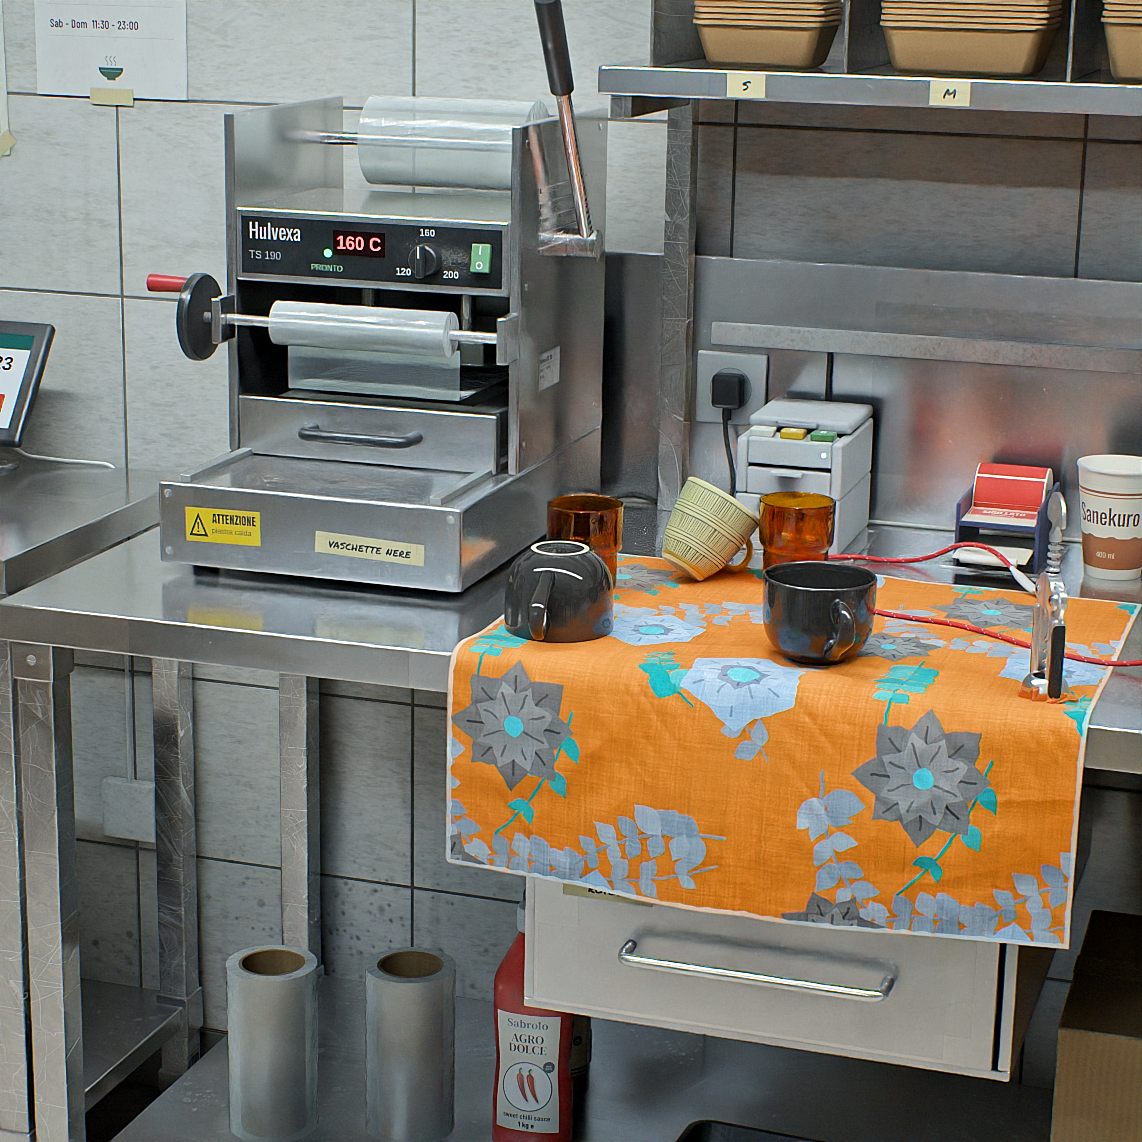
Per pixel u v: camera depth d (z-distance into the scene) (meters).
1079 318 2.794
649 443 2.989
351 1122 2.908
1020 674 2.336
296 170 2.849
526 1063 2.805
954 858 2.241
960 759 2.224
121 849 3.395
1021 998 2.364
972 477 2.875
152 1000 3.366
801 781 2.264
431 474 2.675
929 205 2.845
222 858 3.347
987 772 2.218
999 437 2.854
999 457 2.859
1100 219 2.789
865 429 2.830
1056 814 2.209
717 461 2.967
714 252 2.937
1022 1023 2.393
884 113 2.837
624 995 2.419
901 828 2.246
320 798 3.279
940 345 2.838
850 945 2.332
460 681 2.367
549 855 2.370
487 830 2.390
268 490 2.588
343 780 3.261
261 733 3.284
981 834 2.230
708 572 2.624
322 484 2.619
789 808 2.270
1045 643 2.282
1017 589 2.645
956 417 2.864
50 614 2.508
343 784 3.263
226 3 3.057
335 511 2.565
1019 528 2.686
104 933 3.436
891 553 2.787
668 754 2.301
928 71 2.552
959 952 2.299
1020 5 2.496
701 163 2.917
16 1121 2.971
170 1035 3.318
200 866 3.361
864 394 2.892
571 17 2.925
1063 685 2.265
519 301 2.630
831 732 2.256
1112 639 2.458
